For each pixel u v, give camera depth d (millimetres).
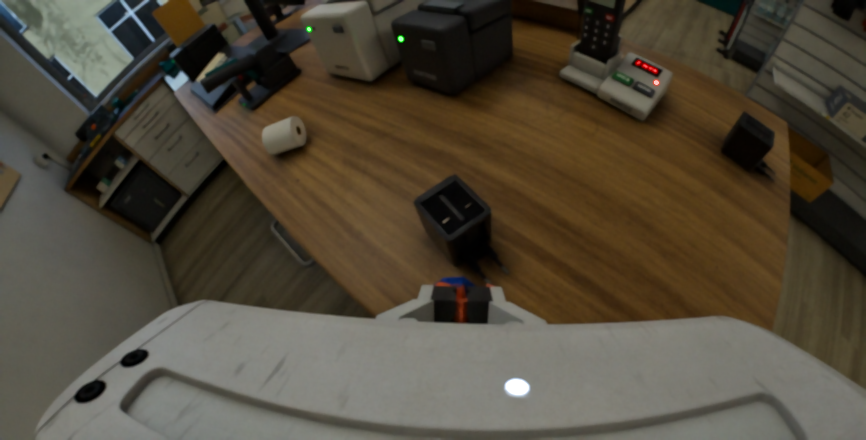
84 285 825
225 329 69
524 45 427
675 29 1934
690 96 324
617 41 302
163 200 1710
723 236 233
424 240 295
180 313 74
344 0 345
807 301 823
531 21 469
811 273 864
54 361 485
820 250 886
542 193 294
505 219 289
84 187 1198
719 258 226
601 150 305
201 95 606
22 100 717
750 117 232
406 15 321
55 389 434
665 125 307
